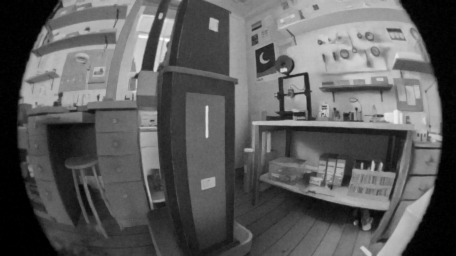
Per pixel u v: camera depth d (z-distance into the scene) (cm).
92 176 84.2
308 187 88.4
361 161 73.5
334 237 53.5
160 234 47.5
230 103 43.2
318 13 99.3
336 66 98.3
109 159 60.5
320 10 95.4
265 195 138.1
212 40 39.6
